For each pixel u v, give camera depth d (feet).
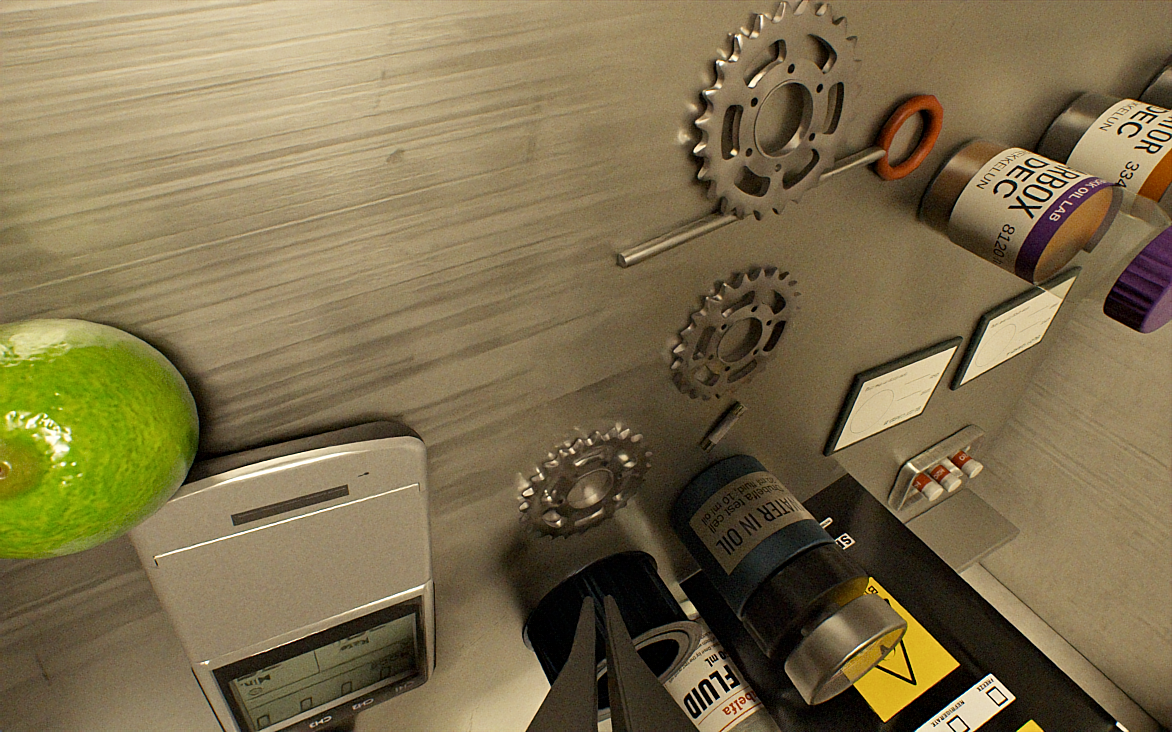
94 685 0.746
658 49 0.602
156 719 0.836
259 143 0.488
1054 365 1.741
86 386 0.398
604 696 1.206
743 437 1.144
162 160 0.465
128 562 0.664
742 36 0.626
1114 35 0.945
